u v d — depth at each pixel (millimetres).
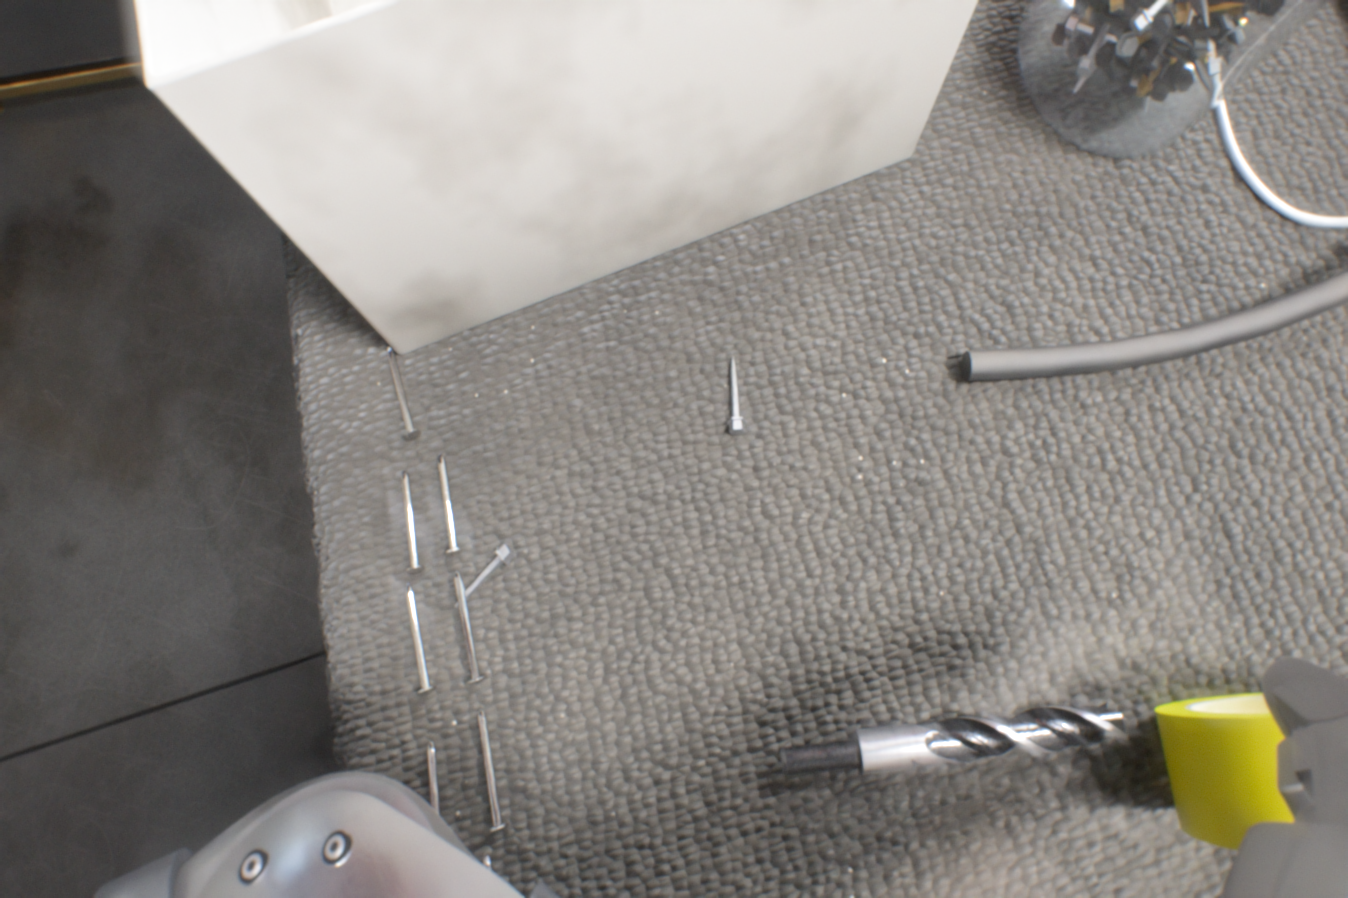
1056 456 331
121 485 1286
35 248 1394
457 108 229
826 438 335
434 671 314
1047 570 319
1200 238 355
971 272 352
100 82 1477
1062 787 299
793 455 333
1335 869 124
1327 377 338
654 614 318
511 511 329
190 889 154
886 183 363
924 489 328
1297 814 158
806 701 308
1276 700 189
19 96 1472
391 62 206
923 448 332
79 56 1492
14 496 1283
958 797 299
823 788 300
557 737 306
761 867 294
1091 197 360
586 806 300
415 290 304
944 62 306
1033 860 293
